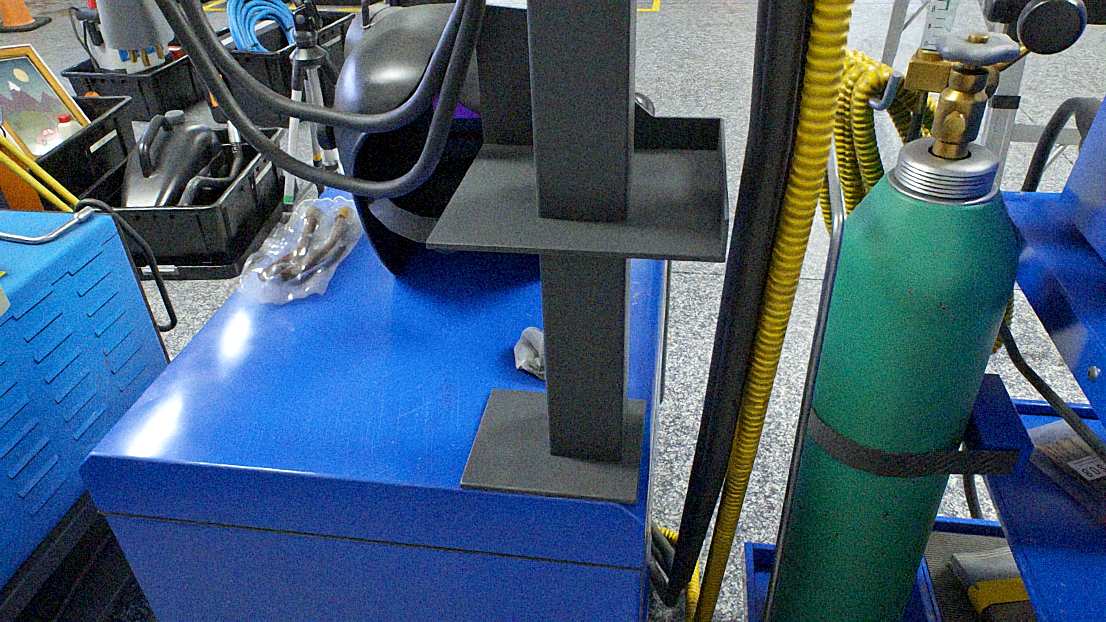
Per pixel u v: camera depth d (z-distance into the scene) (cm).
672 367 181.0
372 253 95.6
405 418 70.7
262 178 243.6
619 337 57.7
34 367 106.7
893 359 76.0
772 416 166.2
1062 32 71.1
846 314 78.0
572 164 50.8
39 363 107.5
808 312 197.1
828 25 44.7
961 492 147.2
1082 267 81.1
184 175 227.3
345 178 70.3
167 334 199.3
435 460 66.2
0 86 231.6
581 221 52.7
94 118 256.0
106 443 69.4
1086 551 84.4
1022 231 87.6
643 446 68.6
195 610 79.4
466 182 58.4
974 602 108.0
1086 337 72.4
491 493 63.2
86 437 117.0
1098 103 92.2
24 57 244.0
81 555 129.7
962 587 111.5
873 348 76.7
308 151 295.4
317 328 82.9
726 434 66.7
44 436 109.1
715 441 67.4
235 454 67.6
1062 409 72.3
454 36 56.5
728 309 63.3
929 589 111.7
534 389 73.4
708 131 61.1
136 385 127.4
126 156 240.1
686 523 84.1
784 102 48.5
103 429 120.5
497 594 70.2
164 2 66.2
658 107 320.5
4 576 103.8
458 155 97.8
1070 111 98.3
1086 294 77.0
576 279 55.6
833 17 44.4
